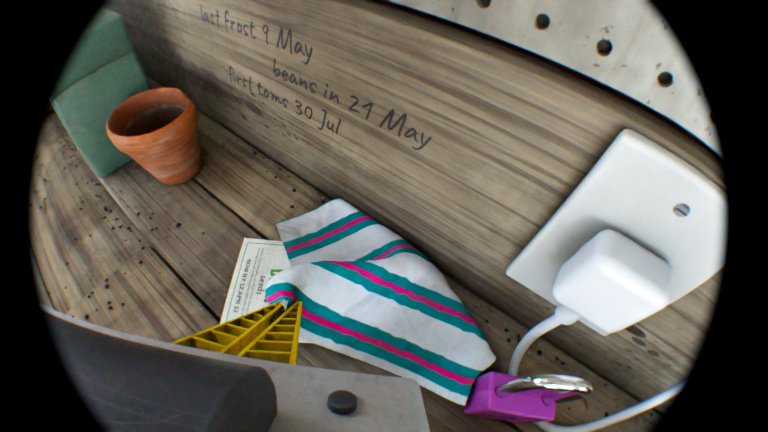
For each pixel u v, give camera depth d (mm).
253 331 123
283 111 236
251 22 190
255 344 109
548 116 118
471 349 193
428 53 133
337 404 56
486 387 152
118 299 203
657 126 101
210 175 281
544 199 144
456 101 140
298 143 254
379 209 242
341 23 150
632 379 181
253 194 271
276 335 122
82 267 244
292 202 269
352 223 247
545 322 162
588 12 94
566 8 98
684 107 91
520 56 122
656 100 97
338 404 56
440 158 169
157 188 268
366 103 177
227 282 220
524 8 107
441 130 156
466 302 225
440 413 179
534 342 209
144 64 373
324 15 153
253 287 217
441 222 204
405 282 212
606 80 105
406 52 139
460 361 192
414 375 191
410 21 134
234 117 299
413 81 148
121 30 214
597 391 189
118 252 257
